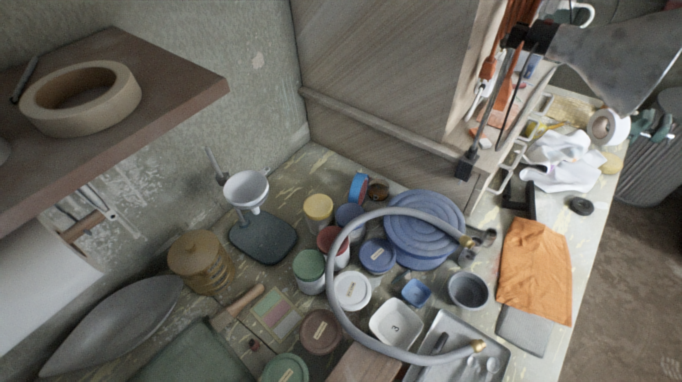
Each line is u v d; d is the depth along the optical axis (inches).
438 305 27.70
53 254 13.11
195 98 14.05
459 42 21.98
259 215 33.74
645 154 68.62
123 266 27.31
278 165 38.55
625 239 70.98
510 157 38.17
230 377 24.55
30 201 10.82
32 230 13.15
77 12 17.53
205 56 24.70
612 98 16.82
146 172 25.10
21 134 12.81
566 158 34.70
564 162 36.12
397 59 25.82
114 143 12.26
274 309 27.94
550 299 27.52
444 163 30.03
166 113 13.32
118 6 18.88
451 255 30.57
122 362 25.83
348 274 27.78
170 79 14.91
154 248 29.12
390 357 23.15
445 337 25.26
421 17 22.45
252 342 25.33
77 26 17.79
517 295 27.75
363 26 25.75
